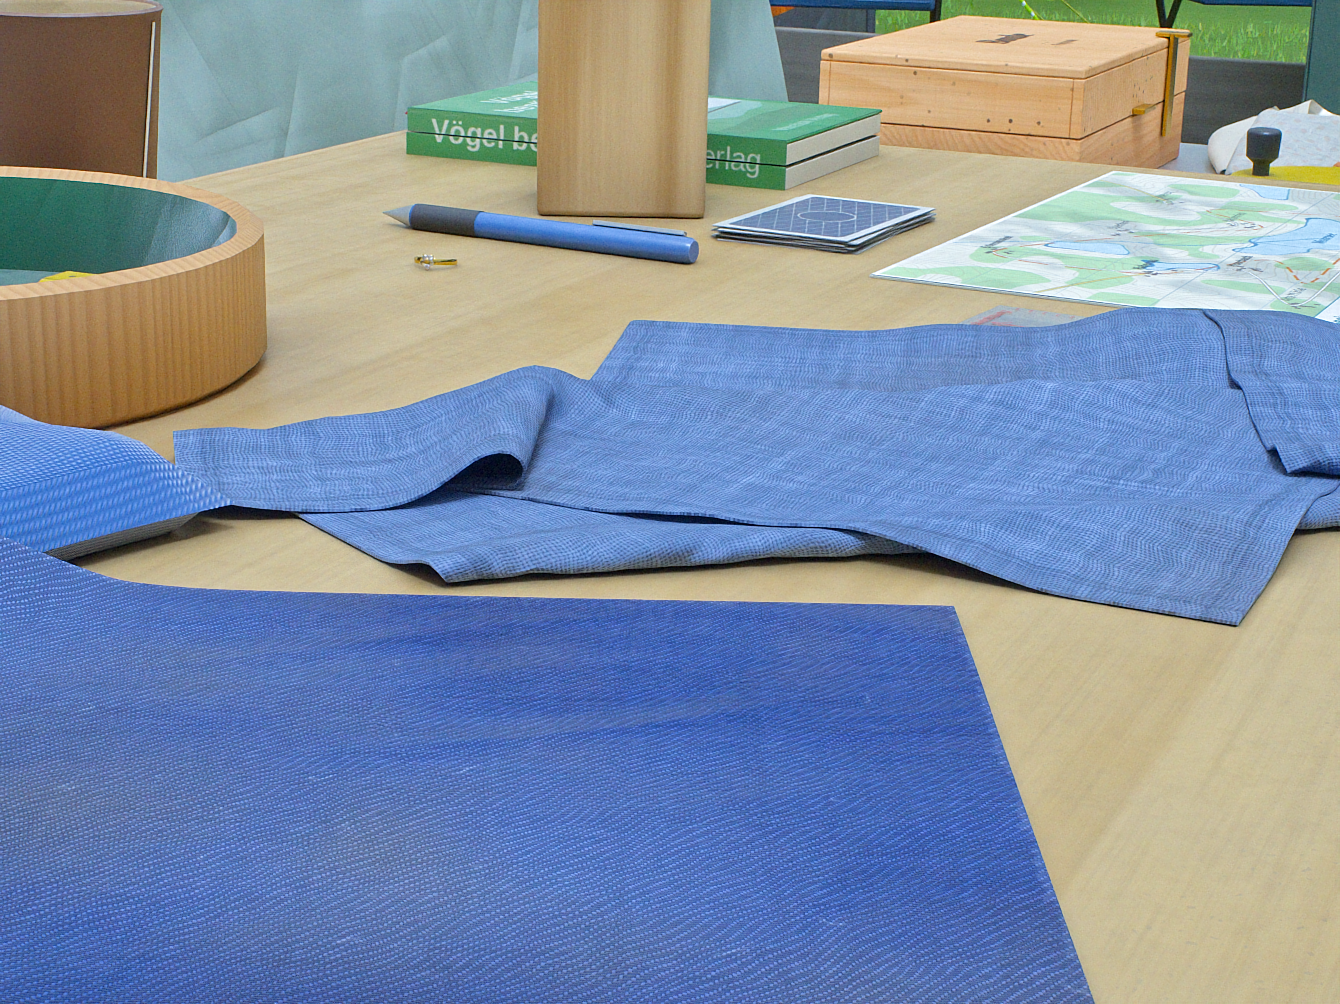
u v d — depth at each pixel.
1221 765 0.442
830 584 0.537
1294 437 0.653
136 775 0.422
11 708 0.451
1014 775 0.435
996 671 0.487
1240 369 0.708
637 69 0.964
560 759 0.434
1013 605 0.526
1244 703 0.473
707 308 0.817
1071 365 0.732
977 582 0.541
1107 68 1.503
